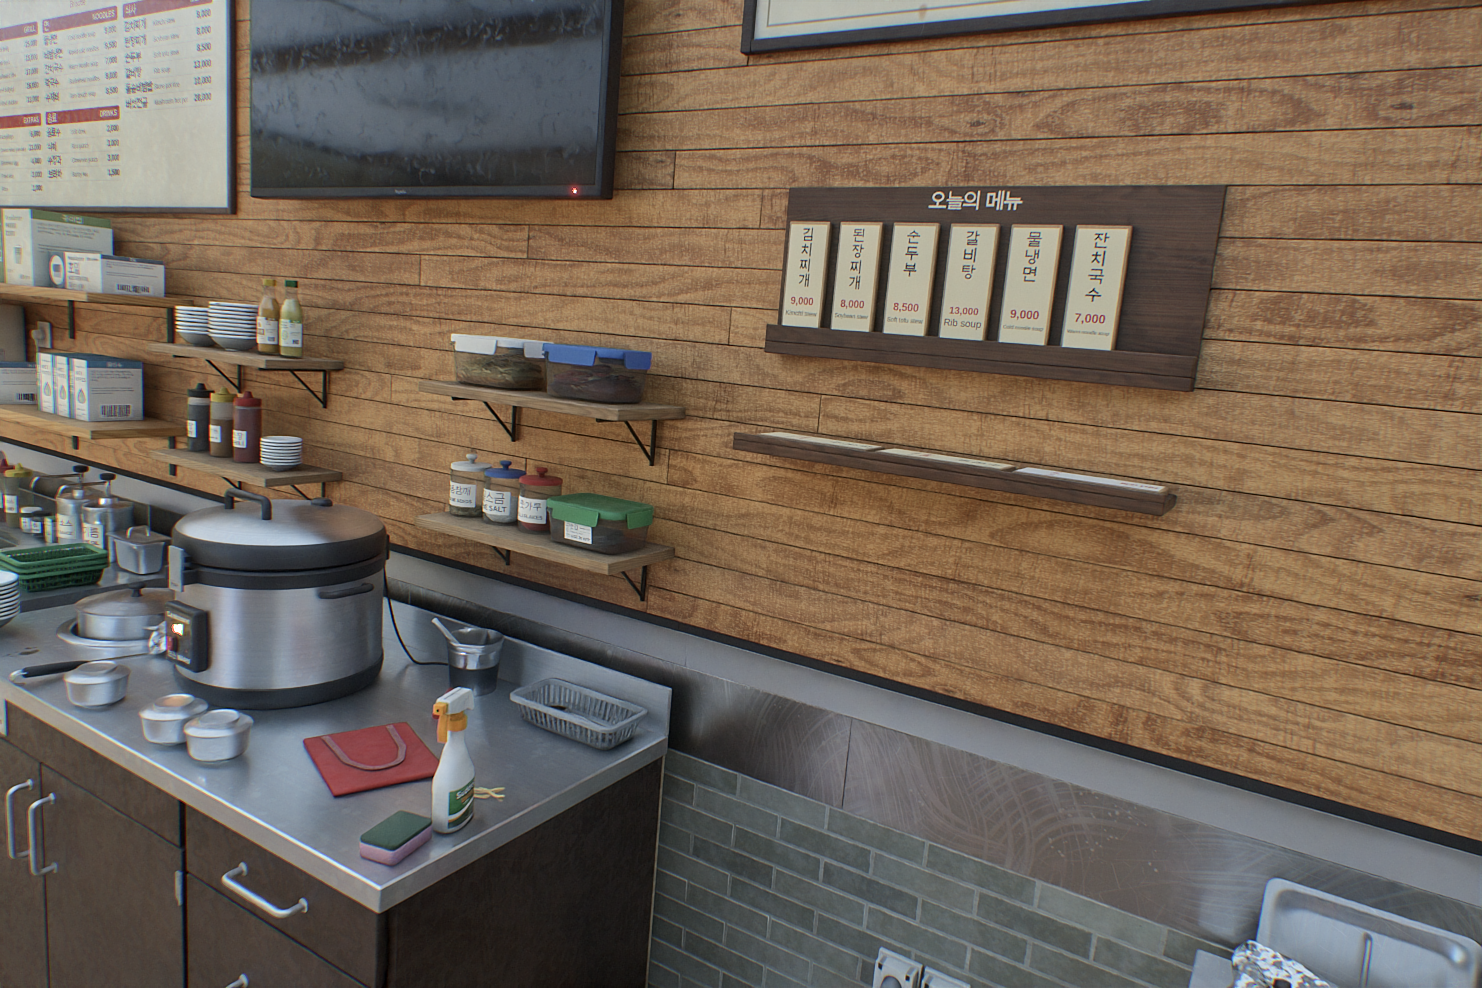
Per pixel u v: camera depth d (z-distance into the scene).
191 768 1.637
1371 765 1.311
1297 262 1.298
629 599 1.967
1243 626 1.377
